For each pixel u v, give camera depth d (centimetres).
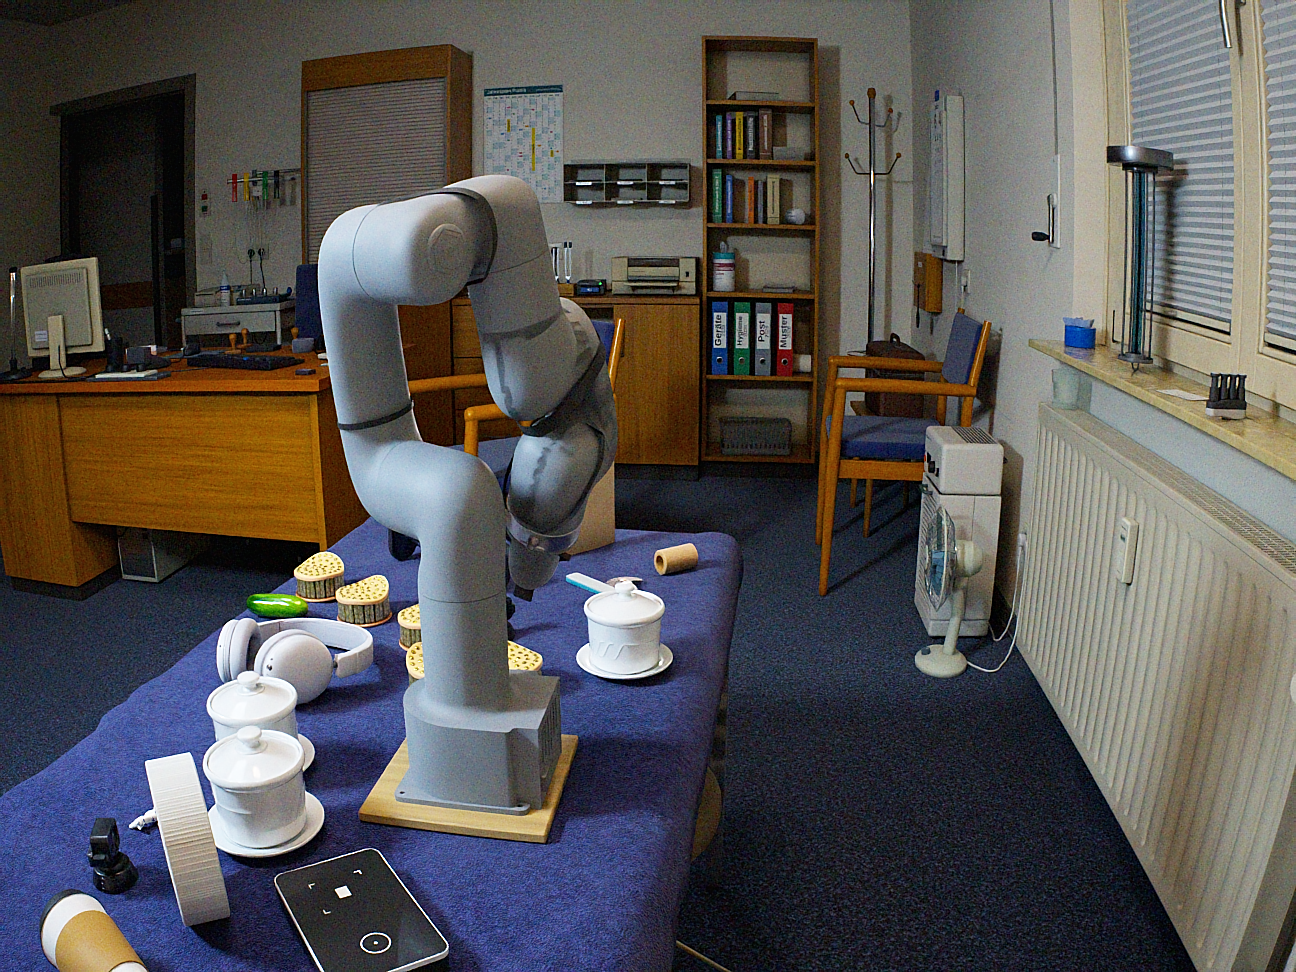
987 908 164.8
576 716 104.2
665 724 102.2
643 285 453.7
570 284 461.4
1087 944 149.7
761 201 459.6
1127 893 161.6
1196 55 165.2
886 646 285.0
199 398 283.7
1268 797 106.2
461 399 472.3
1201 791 128.1
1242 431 128.9
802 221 456.9
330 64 448.4
